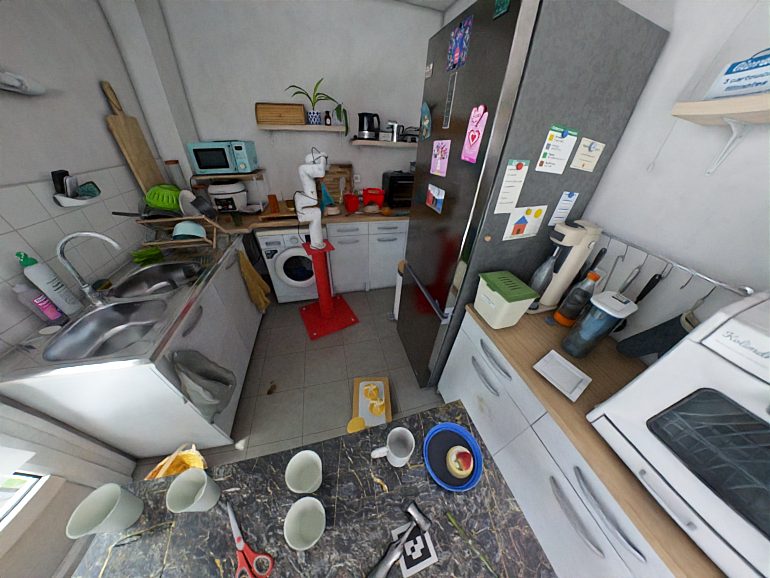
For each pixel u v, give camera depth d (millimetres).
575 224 757
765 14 431
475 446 623
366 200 2204
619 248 808
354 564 421
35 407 667
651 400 416
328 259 2086
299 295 2238
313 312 2144
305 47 1595
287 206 1825
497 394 864
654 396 411
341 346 1831
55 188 798
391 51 1749
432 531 474
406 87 1938
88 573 366
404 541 444
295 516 446
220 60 1498
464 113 718
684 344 362
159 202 1180
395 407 1427
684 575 326
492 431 919
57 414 715
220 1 1306
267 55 1562
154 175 1379
